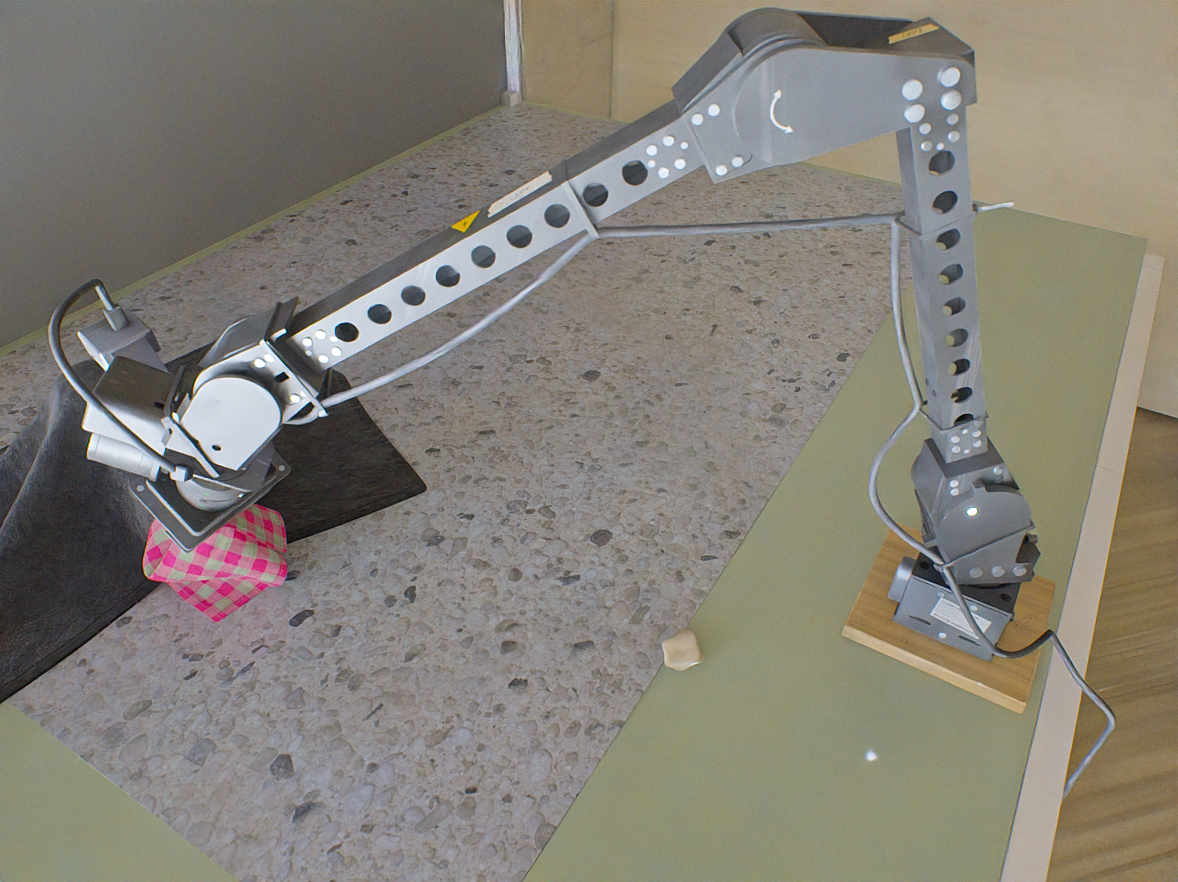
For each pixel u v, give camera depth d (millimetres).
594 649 793
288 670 772
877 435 1041
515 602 835
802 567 876
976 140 2144
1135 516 1996
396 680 765
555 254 1382
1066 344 1199
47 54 1088
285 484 953
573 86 2392
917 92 464
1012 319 1249
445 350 561
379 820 668
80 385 558
